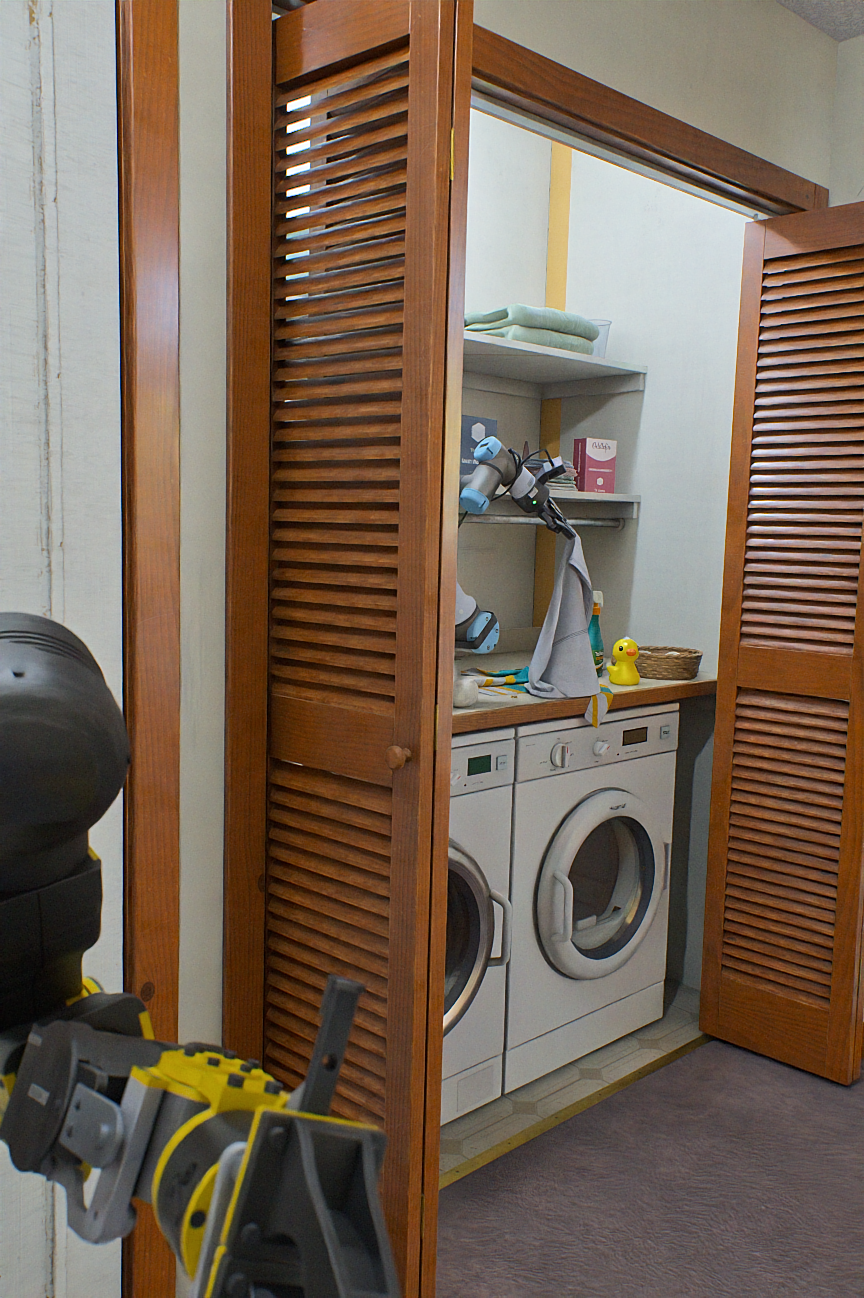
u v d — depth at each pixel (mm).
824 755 2488
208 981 1633
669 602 3011
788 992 2573
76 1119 471
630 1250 1929
